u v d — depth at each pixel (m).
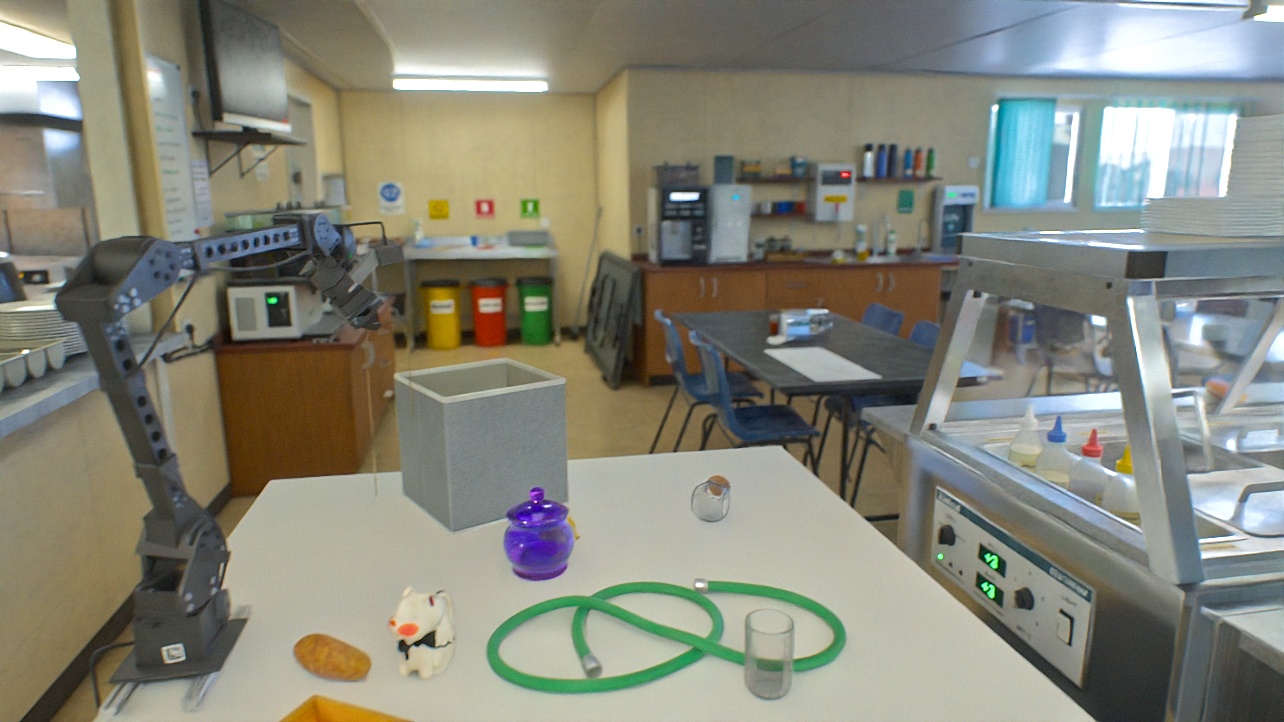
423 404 1.632
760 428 3.470
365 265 1.520
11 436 2.169
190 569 1.121
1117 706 1.251
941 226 6.698
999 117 6.640
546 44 5.155
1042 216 7.005
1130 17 4.423
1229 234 1.435
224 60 3.664
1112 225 7.154
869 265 6.096
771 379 3.062
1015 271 1.448
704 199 5.870
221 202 3.989
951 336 1.660
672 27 4.627
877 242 6.763
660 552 1.520
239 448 3.882
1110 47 5.386
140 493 2.932
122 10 2.871
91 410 2.605
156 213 3.028
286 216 1.395
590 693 1.097
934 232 6.786
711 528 1.625
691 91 6.212
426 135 7.595
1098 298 1.254
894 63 6.036
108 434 2.712
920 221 6.693
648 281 5.822
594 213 8.046
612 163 6.984
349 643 1.221
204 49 3.584
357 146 7.501
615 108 6.692
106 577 2.652
